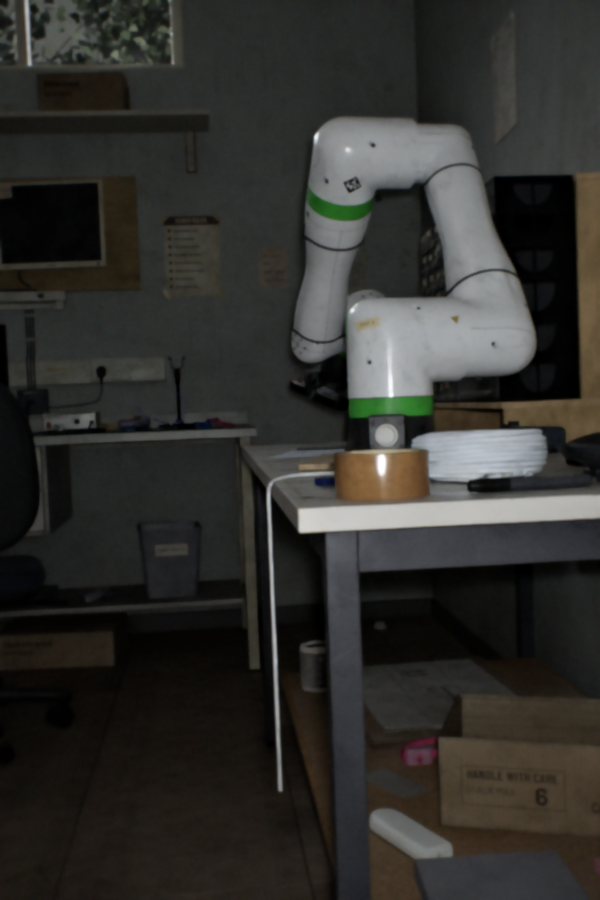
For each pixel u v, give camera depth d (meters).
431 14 3.666
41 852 2.012
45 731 2.774
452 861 1.418
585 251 1.928
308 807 2.185
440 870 1.393
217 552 3.970
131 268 3.873
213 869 1.909
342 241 1.917
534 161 2.622
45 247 3.692
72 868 1.936
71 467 3.904
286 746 2.578
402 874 1.450
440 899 1.312
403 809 1.680
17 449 2.486
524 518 1.040
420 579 4.048
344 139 1.785
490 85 2.980
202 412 3.903
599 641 2.319
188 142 3.863
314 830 2.067
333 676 1.070
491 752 1.577
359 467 1.072
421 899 1.376
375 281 3.978
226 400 3.946
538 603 2.743
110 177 3.850
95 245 3.692
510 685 2.312
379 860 1.497
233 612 3.974
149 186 3.882
